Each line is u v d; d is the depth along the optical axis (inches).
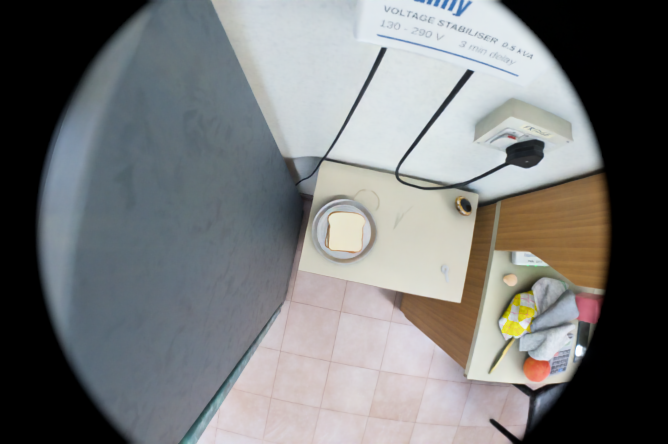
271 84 17.11
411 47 7.69
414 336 57.72
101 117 5.23
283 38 12.49
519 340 28.37
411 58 12.11
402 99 15.82
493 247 29.21
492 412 56.53
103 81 5.24
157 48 6.23
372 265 28.88
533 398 40.29
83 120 5.19
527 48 6.15
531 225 23.55
